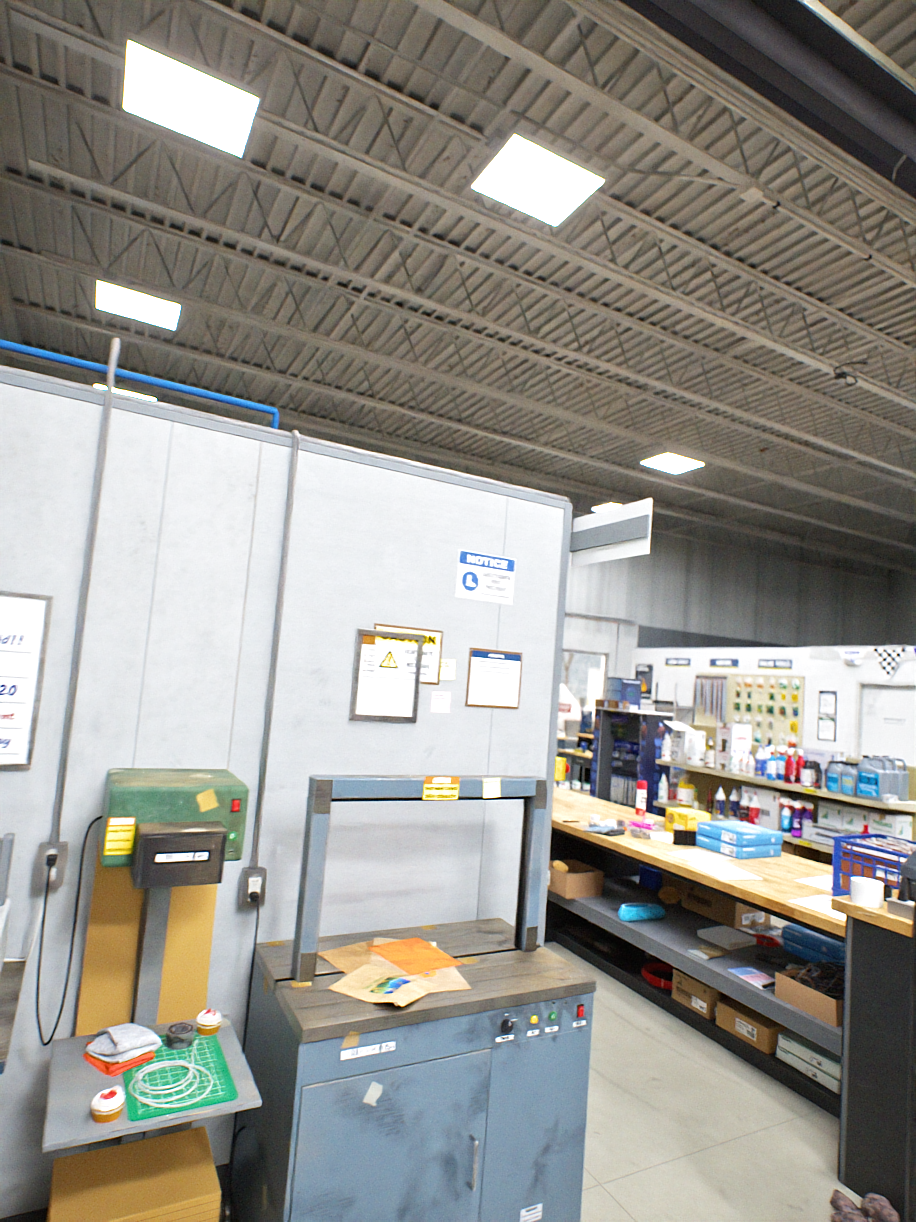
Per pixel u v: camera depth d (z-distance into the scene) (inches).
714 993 135.97
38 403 78.26
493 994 76.75
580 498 470.71
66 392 79.49
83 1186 68.68
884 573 636.54
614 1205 88.62
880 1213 87.71
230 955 85.69
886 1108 91.92
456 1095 73.89
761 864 145.06
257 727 88.20
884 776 197.30
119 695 81.00
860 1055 95.56
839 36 110.94
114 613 81.07
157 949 77.79
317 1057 67.22
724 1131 105.58
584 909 162.94
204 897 82.89
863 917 96.83
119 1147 74.48
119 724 80.89
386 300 261.80
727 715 413.38
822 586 594.22
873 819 203.94
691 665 443.52
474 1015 75.33
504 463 442.34
